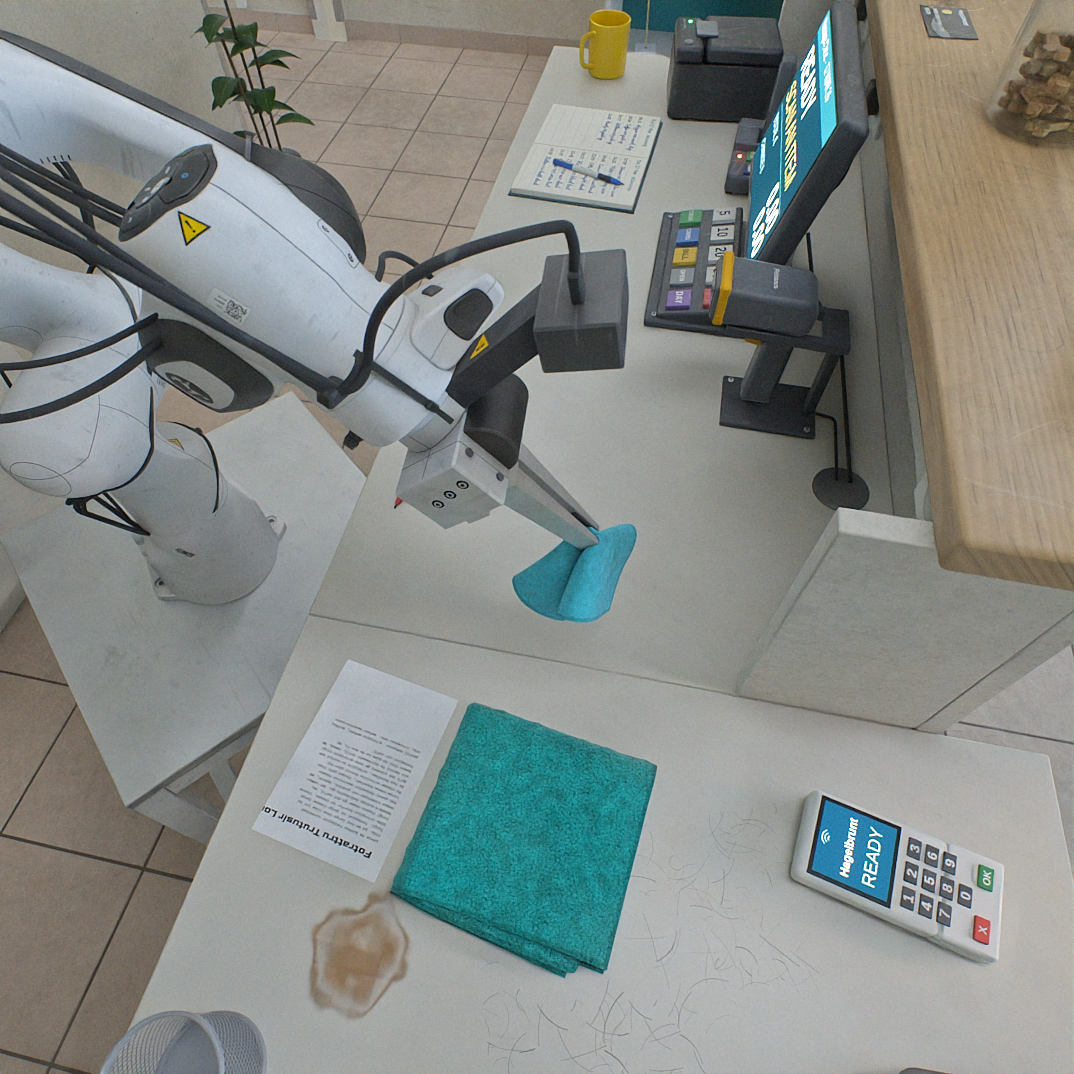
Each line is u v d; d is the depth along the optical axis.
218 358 0.412
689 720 0.700
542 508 0.530
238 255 0.355
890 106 0.737
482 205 2.532
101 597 0.940
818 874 0.598
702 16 2.943
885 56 0.792
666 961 0.586
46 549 0.983
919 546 0.466
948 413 0.482
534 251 1.126
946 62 0.773
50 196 1.859
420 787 0.664
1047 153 0.668
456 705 0.708
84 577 0.957
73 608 0.931
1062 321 0.534
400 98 2.971
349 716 0.700
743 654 0.739
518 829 0.627
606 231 1.157
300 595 0.942
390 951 0.589
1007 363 0.509
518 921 0.587
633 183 1.213
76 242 0.277
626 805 0.640
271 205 0.363
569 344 0.376
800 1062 0.548
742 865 0.627
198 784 1.405
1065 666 1.548
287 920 0.602
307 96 2.979
